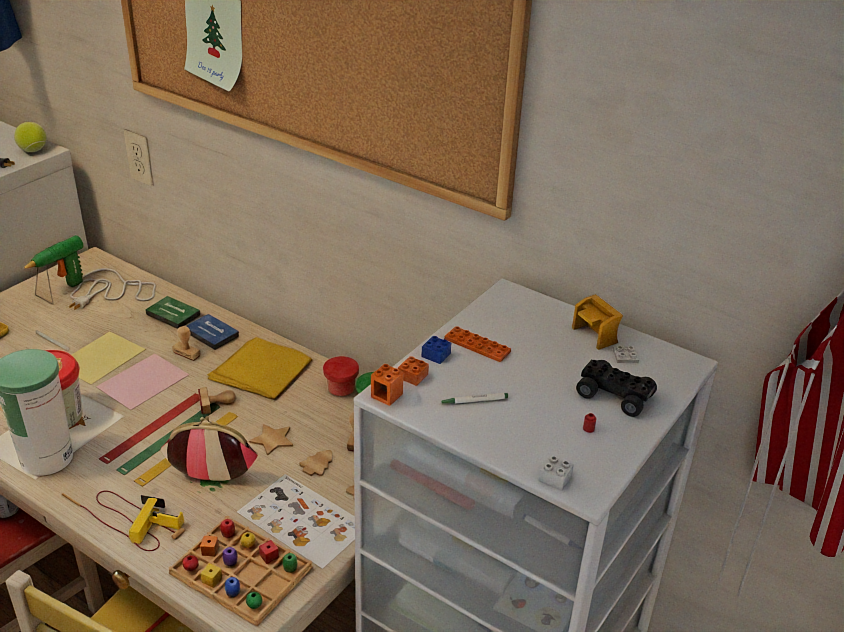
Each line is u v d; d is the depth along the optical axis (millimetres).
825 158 1207
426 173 1586
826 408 1340
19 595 1443
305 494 1606
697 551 1636
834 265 1264
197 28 1748
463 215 1600
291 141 1728
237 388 1832
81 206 2284
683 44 1248
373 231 1742
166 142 1979
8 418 1552
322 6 1554
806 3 1138
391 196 1676
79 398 1724
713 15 1208
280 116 1727
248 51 1700
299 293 1950
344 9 1530
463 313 1466
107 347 1924
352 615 2059
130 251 2248
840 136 1185
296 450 1695
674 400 1308
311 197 1798
